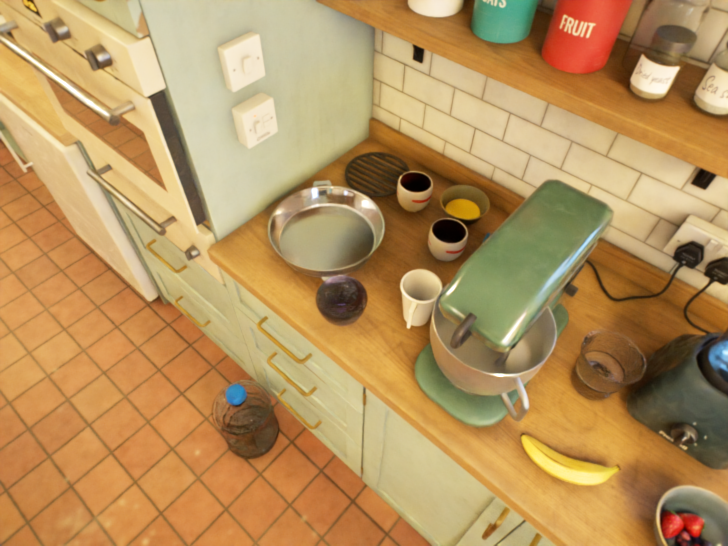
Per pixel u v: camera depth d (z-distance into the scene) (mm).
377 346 1053
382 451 1317
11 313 2165
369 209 1256
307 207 1294
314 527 1661
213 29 912
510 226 783
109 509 1690
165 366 2016
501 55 854
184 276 1648
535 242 762
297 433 1853
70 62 1042
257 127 1066
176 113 950
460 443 929
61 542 1630
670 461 914
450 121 1268
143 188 1238
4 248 2388
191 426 1866
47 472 1762
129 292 2238
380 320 1093
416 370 983
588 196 824
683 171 957
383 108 1403
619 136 999
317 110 1252
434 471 1134
